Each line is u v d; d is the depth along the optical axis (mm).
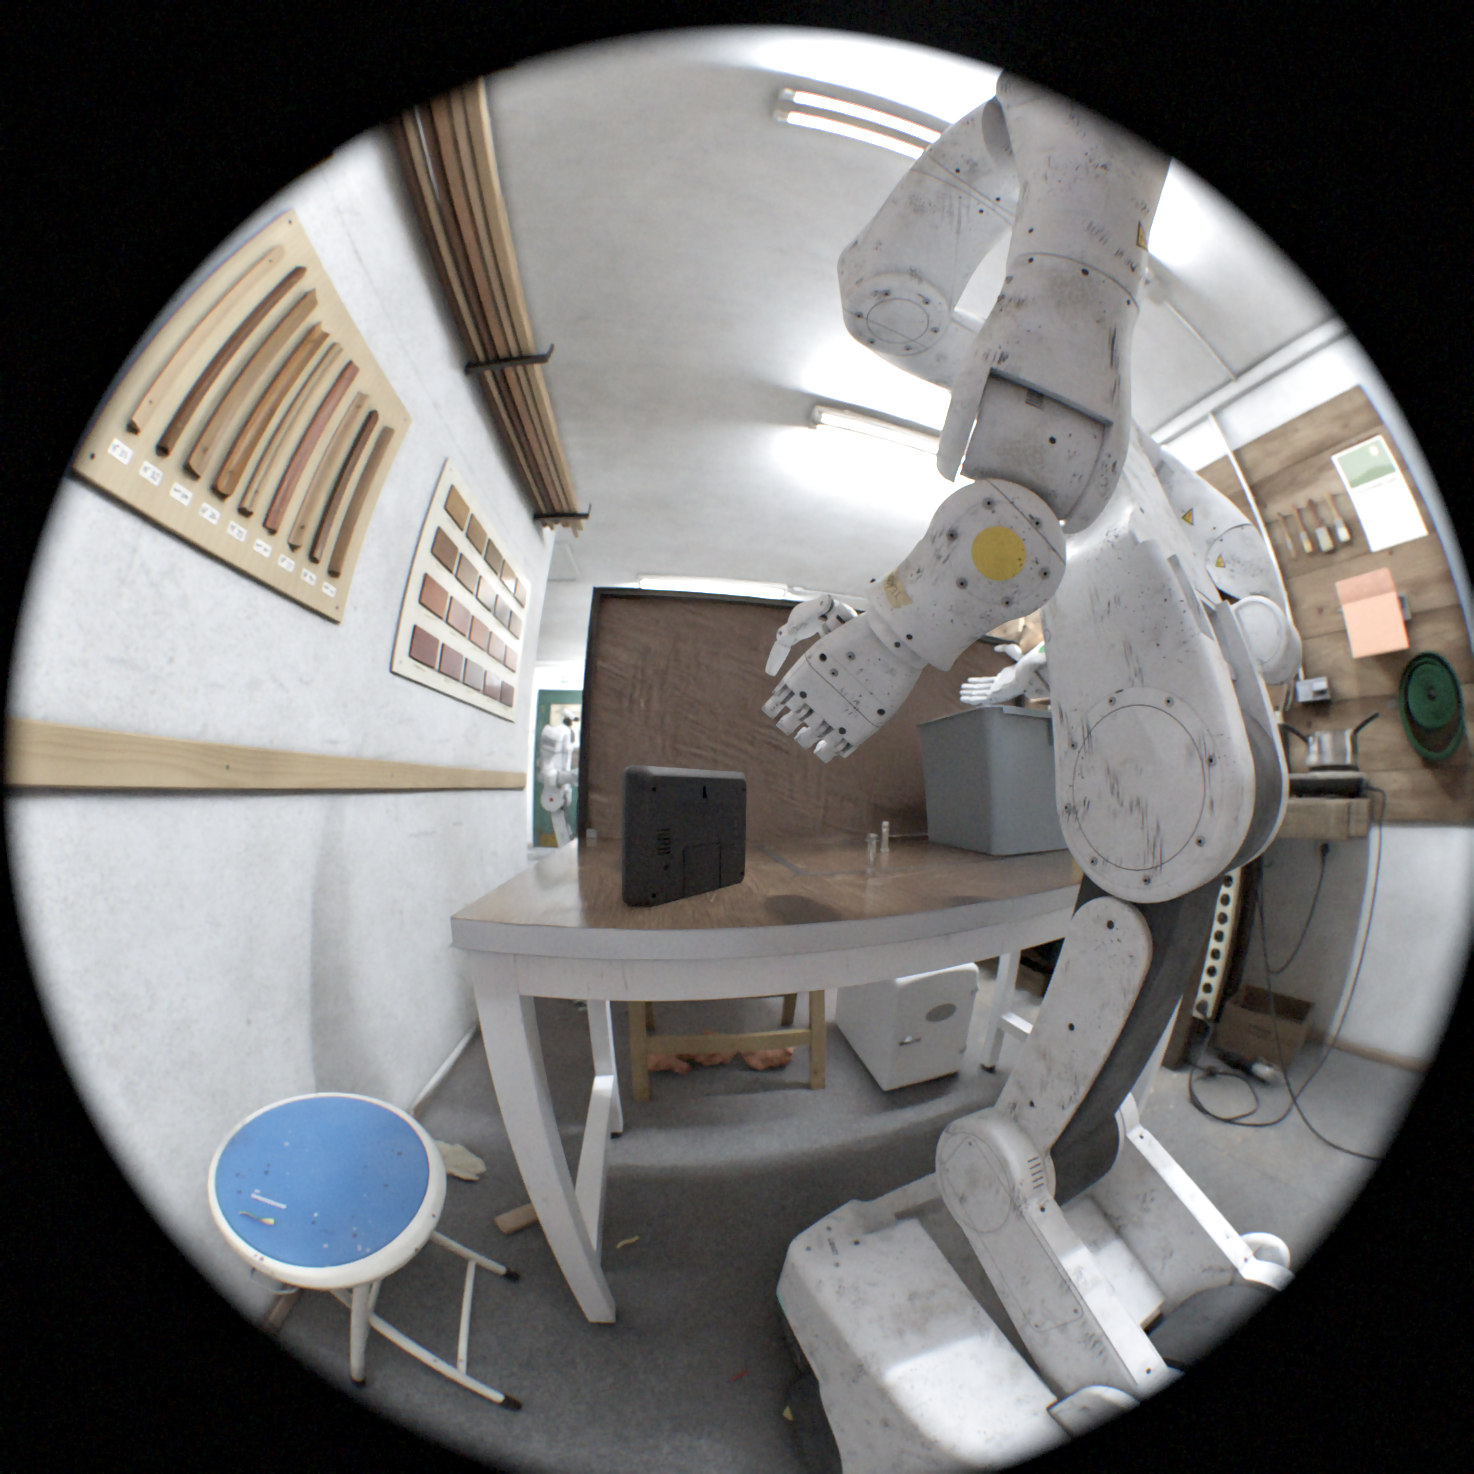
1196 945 215
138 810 168
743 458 1868
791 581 3330
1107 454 126
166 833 216
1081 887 288
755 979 354
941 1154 330
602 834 897
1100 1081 219
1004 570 180
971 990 1044
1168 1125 519
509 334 675
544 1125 309
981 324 228
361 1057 565
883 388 1316
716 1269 442
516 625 1606
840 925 361
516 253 581
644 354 1165
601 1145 582
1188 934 205
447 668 1076
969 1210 257
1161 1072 728
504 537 1367
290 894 475
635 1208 584
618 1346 242
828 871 588
